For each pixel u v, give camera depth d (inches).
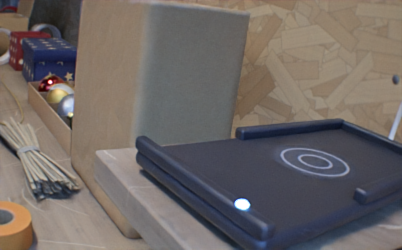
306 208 6.60
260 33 18.79
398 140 13.20
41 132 22.67
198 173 6.80
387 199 7.58
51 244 13.09
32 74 30.14
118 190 7.98
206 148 8.65
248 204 6.50
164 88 12.99
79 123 17.70
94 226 14.64
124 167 8.35
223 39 13.55
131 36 12.91
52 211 15.09
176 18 12.39
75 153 18.42
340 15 14.91
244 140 9.47
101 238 13.99
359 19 14.19
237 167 7.90
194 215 6.92
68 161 19.60
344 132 11.34
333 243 6.52
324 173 8.14
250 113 19.76
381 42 13.49
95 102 15.85
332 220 6.45
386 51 13.35
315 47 16.14
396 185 7.62
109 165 8.38
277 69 18.06
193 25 12.77
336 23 15.12
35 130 22.83
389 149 10.37
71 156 18.82
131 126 13.11
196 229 6.50
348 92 14.95
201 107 13.98
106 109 14.91
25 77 33.34
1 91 29.45
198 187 6.55
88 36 16.28
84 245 13.41
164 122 13.42
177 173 7.00
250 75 19.59
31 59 29.62
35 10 58.71
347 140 10.62
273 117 18.48
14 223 12.33
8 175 17.16
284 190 7.17
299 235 5.98
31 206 15.13
